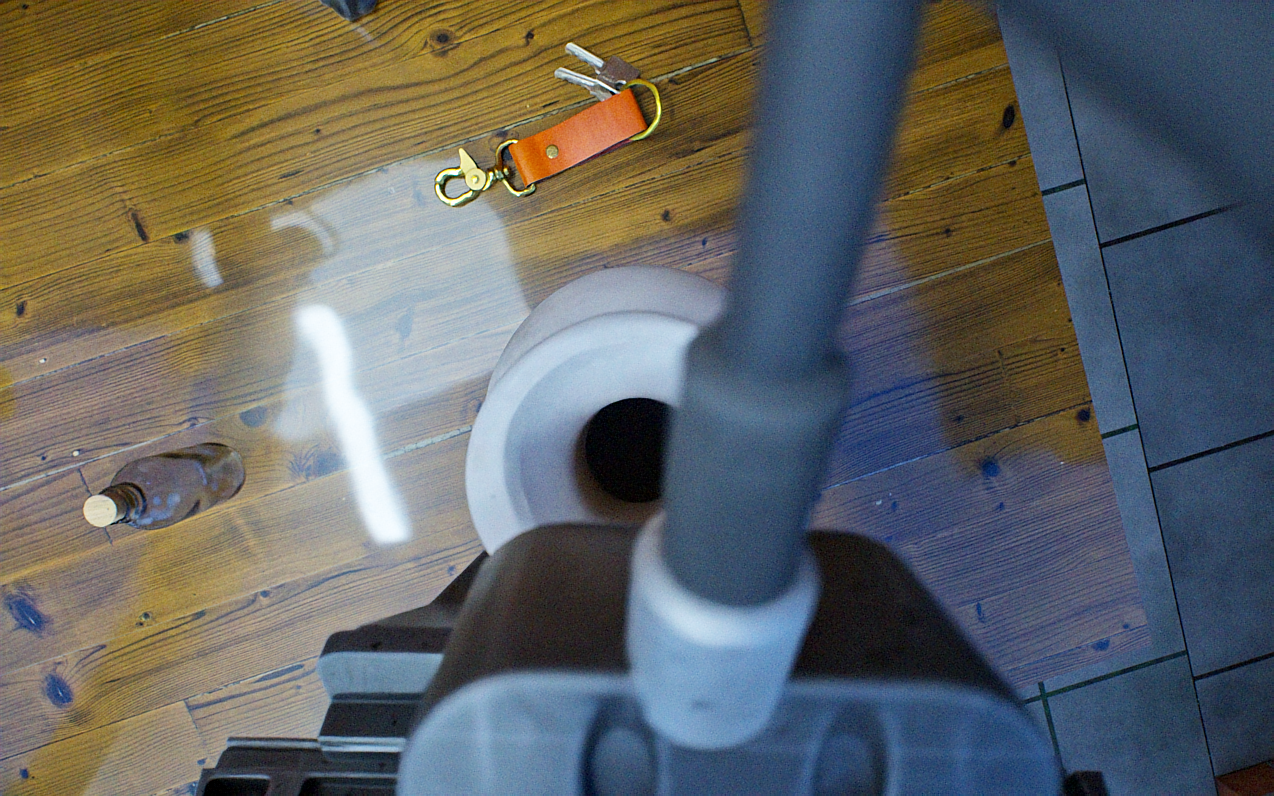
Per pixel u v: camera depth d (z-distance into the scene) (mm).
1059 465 455
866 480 450
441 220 421
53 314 416
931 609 56
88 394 422
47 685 439
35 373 419
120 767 447
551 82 416
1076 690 1322
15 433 422
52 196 410
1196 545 1302
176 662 442
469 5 409
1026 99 1203
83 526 430
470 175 411
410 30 409
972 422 449
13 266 413
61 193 410
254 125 411
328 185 416
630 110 405
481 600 58
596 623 51
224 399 426
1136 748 1340
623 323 132
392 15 408
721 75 420
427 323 427
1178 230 1239
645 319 132
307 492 434
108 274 415
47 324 417
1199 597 1313
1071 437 453
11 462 424
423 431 434
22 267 413
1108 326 1251
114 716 443
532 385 134
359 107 412
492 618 53
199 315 420
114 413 424
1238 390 1275
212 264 418
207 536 434
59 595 434
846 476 449
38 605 434
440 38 410
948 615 58
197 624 440
